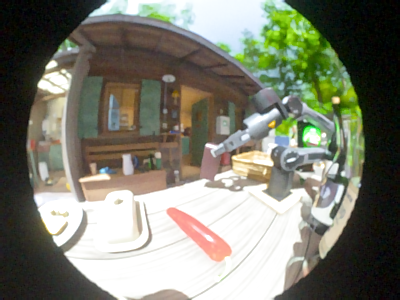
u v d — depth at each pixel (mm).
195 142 3042
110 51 968
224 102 2578
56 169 1421
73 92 642
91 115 998
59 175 1249
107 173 1060
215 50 1159
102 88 1076
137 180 1200
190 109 4854
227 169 2417
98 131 1148
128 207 154
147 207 229
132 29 629
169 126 1803
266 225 155
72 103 677
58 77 674
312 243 60
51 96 878
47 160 1141
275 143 5351
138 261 86
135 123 1516
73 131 782
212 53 1220
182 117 5301
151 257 100
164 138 1702
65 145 608
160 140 1737
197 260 103
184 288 55
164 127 1752
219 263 95
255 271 67
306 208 156
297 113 188
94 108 1013
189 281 67
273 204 205
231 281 61
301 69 5182
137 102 1486
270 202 216
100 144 1184
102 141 1199
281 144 4995
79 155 933
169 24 683
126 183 1118
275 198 223
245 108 3203
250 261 88
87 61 708
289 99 191
